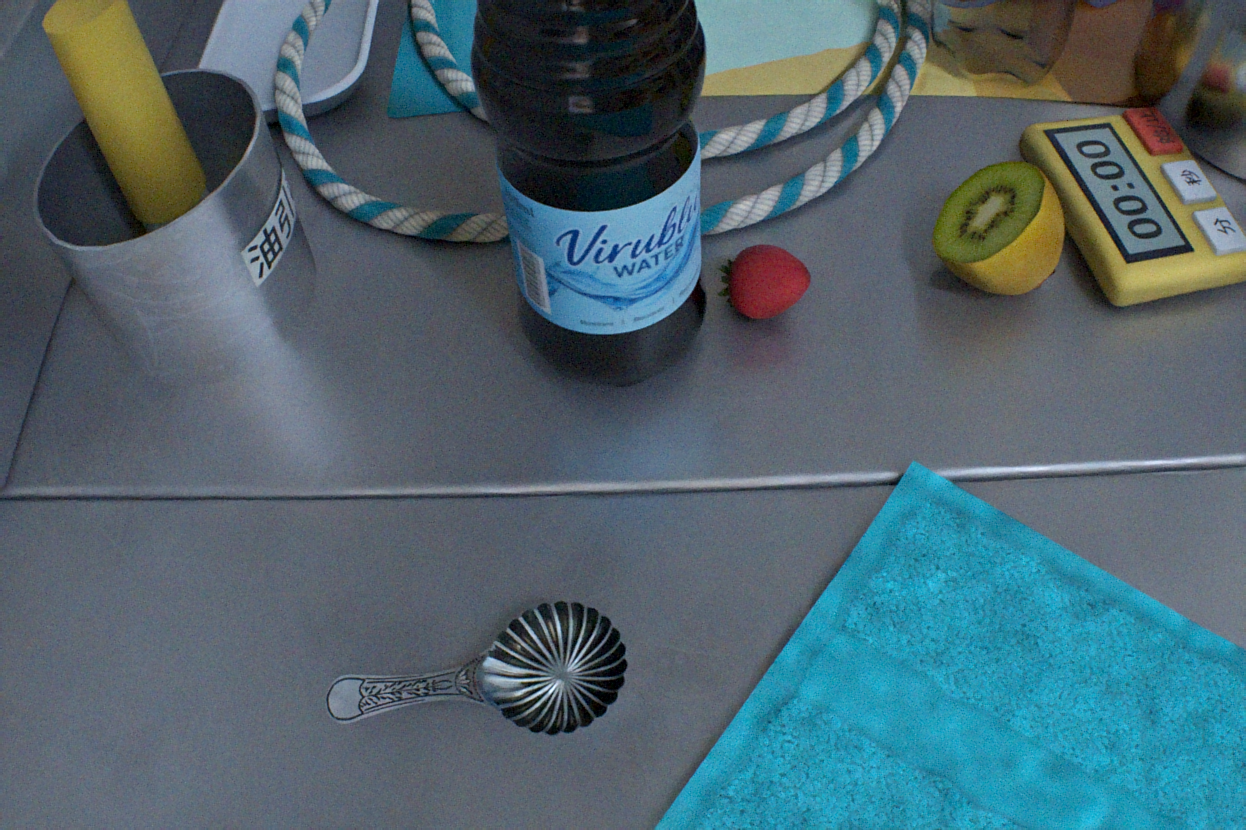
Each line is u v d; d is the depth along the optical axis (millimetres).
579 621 283
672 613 288
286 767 267
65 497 319
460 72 399
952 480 309
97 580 299
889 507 298
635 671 280
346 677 279
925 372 327
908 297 343
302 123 381
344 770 266
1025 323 335
